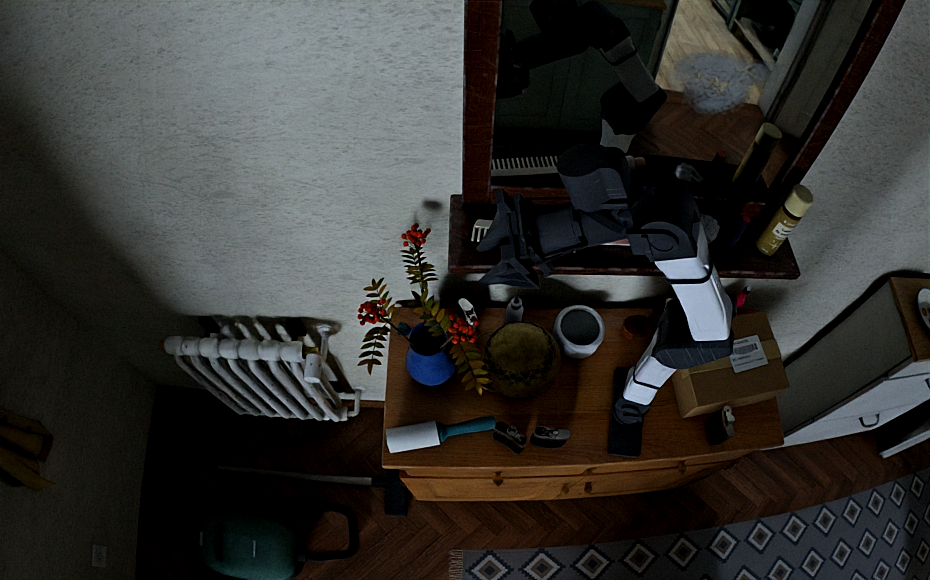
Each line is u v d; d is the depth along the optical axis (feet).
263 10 1.702
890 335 3.437
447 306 3.950
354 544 5.089
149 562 4.801
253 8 1.684
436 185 2.737
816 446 5.886
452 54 1.987
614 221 1.796
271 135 2.343
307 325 4.241
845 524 5.236
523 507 5.566
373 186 2.730
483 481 3.874
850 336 4.052
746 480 5.693
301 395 4.617
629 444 3.282
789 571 4.984
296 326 4.110
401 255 3.330
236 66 1.938
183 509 5.245
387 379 3.512
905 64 1.687
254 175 2.593
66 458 3.784
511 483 4.063
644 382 2.772
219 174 2.559
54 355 3.794
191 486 5.414
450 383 3.514
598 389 3.519
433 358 3.133
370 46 1.928
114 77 1.840
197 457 5.618
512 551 5.288
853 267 3.435
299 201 2.814
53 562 3.123
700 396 3.191
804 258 3.338
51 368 3.728
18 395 3.158
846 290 3.779
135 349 4.856
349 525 5.279
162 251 3.193
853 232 3.011
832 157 2.383
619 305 3.962
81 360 4.274
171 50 1.788
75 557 3.516
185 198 2.712
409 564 5.173
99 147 2.230
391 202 2.855
